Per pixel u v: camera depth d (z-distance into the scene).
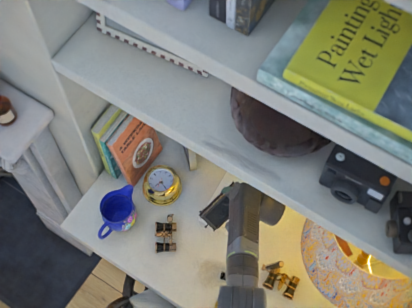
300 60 0.934
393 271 1.840
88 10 1.444
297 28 0.989
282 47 0.973
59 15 1.354
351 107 0.909
